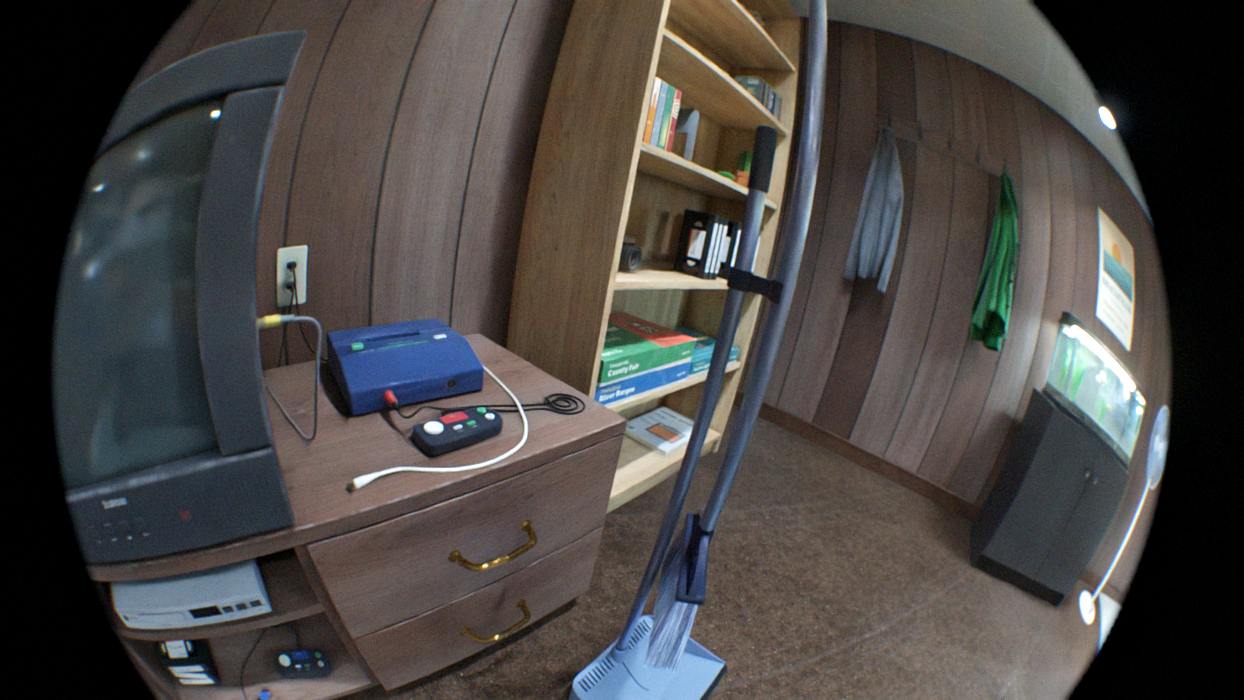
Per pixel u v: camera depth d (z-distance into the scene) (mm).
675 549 630
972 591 860
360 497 395
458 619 562
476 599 579
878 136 1369
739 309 441
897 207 1317
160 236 128
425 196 772
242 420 242
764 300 1963
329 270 671
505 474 534
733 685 684
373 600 418
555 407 688
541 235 937
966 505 1320
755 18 1010
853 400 1730
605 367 931
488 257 960
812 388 1866
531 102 847
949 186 1193
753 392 444
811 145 345
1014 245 932
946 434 1409
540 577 693
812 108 330
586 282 870
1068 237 712
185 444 198
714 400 479
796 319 1868
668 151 865
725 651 782
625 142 743
